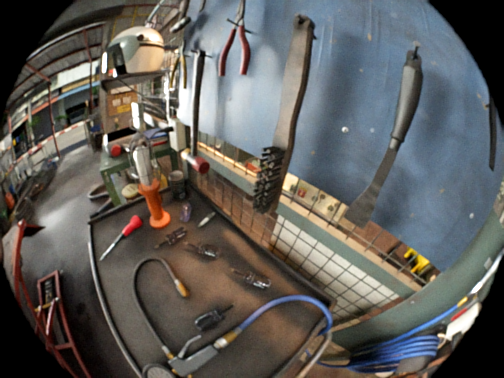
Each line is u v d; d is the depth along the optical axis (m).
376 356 0.172
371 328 0.245
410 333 0.125
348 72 0.137
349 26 0.099
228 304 0.295
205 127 0.392
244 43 0.176
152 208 0.401
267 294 0.325
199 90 0.302
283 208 0.365
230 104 0.300
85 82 5.401
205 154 0.529
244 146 0.317
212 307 0.283
